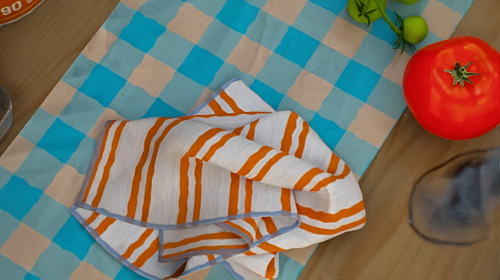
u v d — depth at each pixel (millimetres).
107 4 886
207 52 869
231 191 805
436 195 825
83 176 826
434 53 806
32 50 868
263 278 792
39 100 851
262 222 796
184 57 867
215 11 883
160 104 851
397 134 844
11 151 833
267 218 798
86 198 816
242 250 783
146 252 801
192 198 809
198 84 858
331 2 888
